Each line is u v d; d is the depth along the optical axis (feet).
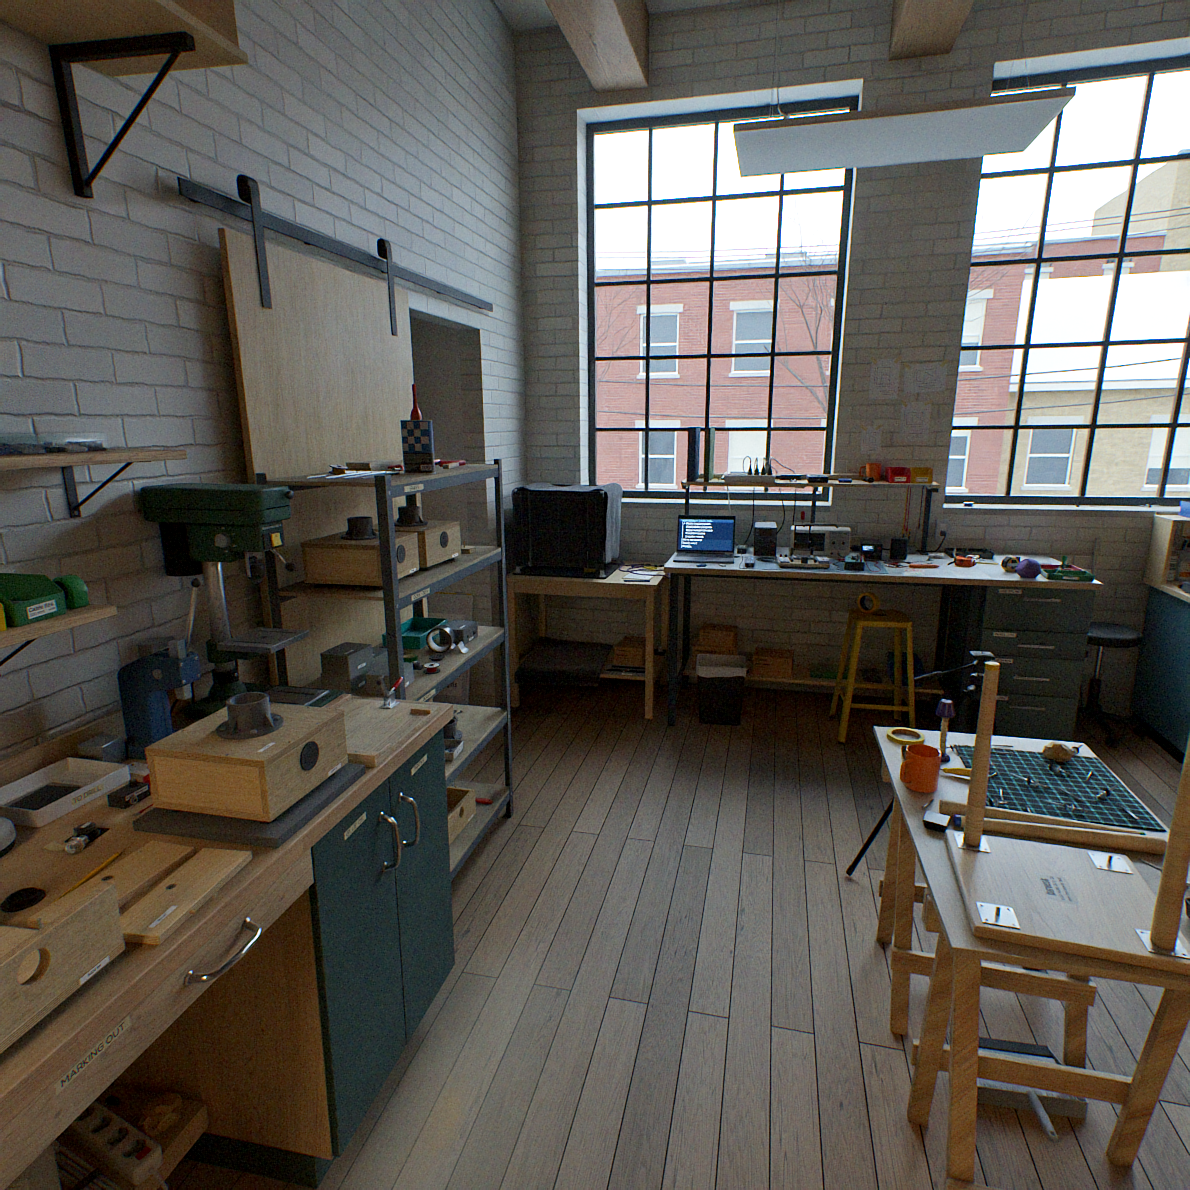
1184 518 12.695
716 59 13.226
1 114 5.086
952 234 13.008
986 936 4.480
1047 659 11.921
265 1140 5.530
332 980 5.170
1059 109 9.630
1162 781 11.616
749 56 13.104
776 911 8.545
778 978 7.541
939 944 5.255
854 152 10.987
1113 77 12.650
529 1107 6.168
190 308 6.669
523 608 15.865
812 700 14.873
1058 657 11.878
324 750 5.019
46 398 5.432
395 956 6.047
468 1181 5.597
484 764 12.176
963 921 4.634
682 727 13.591
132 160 6.054
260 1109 5.473
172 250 6.459
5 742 5.270
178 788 4.645
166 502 6.075
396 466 8.292
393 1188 5.557
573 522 13.693
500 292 13.747
